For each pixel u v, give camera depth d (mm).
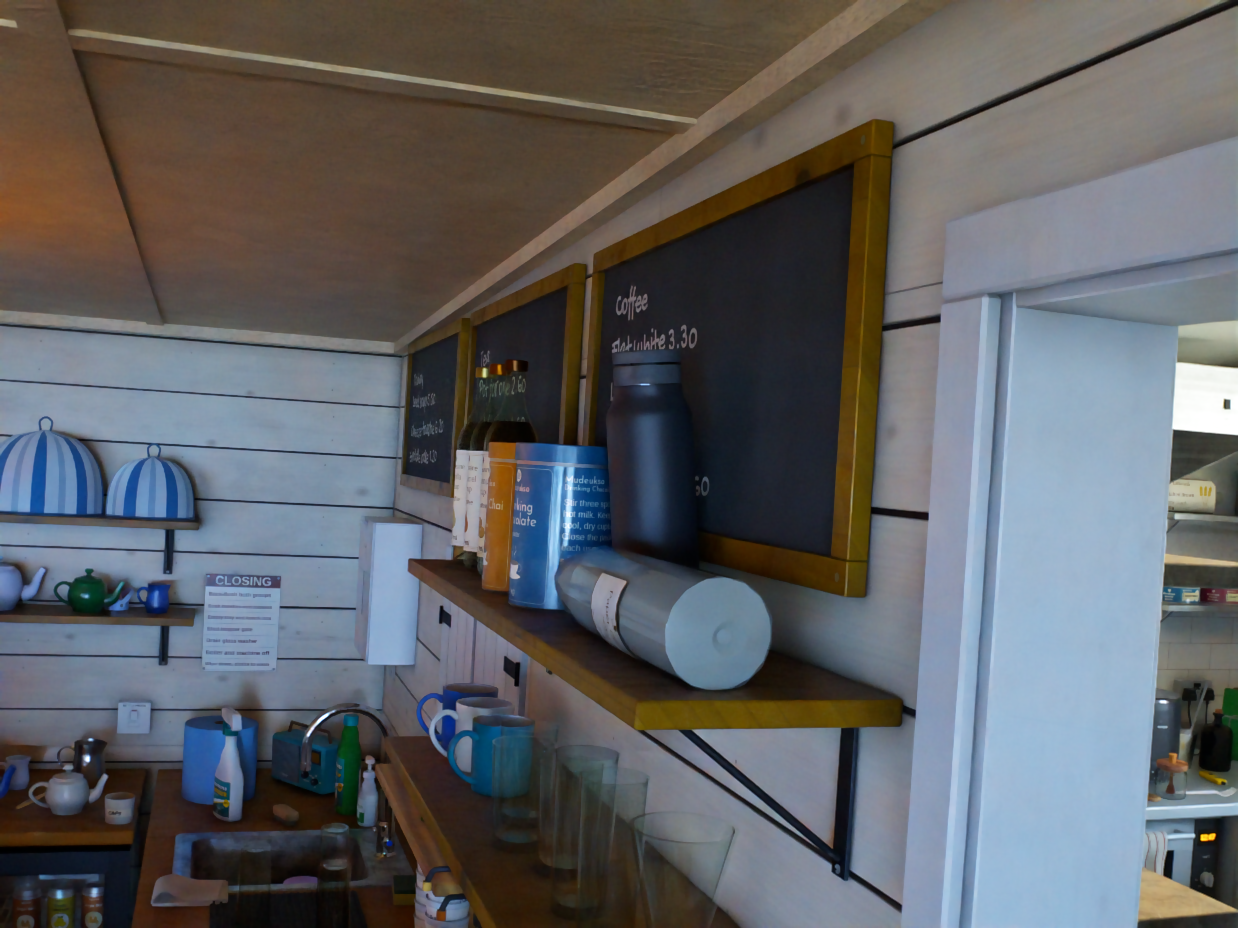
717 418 1334
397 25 1147
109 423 3490
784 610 1181
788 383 1172
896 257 1017
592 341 1761
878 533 1022
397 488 3693
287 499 3647
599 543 1394
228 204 1935
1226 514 4708
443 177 1706
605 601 1086
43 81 1332
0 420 3403
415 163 1638
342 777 3209
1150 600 904
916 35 1004
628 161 1578
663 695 924
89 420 3474
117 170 1746
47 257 2492
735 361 1295
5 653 3423
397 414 3739
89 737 3496
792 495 1151
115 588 3378
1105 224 750
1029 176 851
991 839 867
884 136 1025
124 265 2506
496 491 1541
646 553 1284
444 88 1305
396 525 3189
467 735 1645
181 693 3570
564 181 1696
